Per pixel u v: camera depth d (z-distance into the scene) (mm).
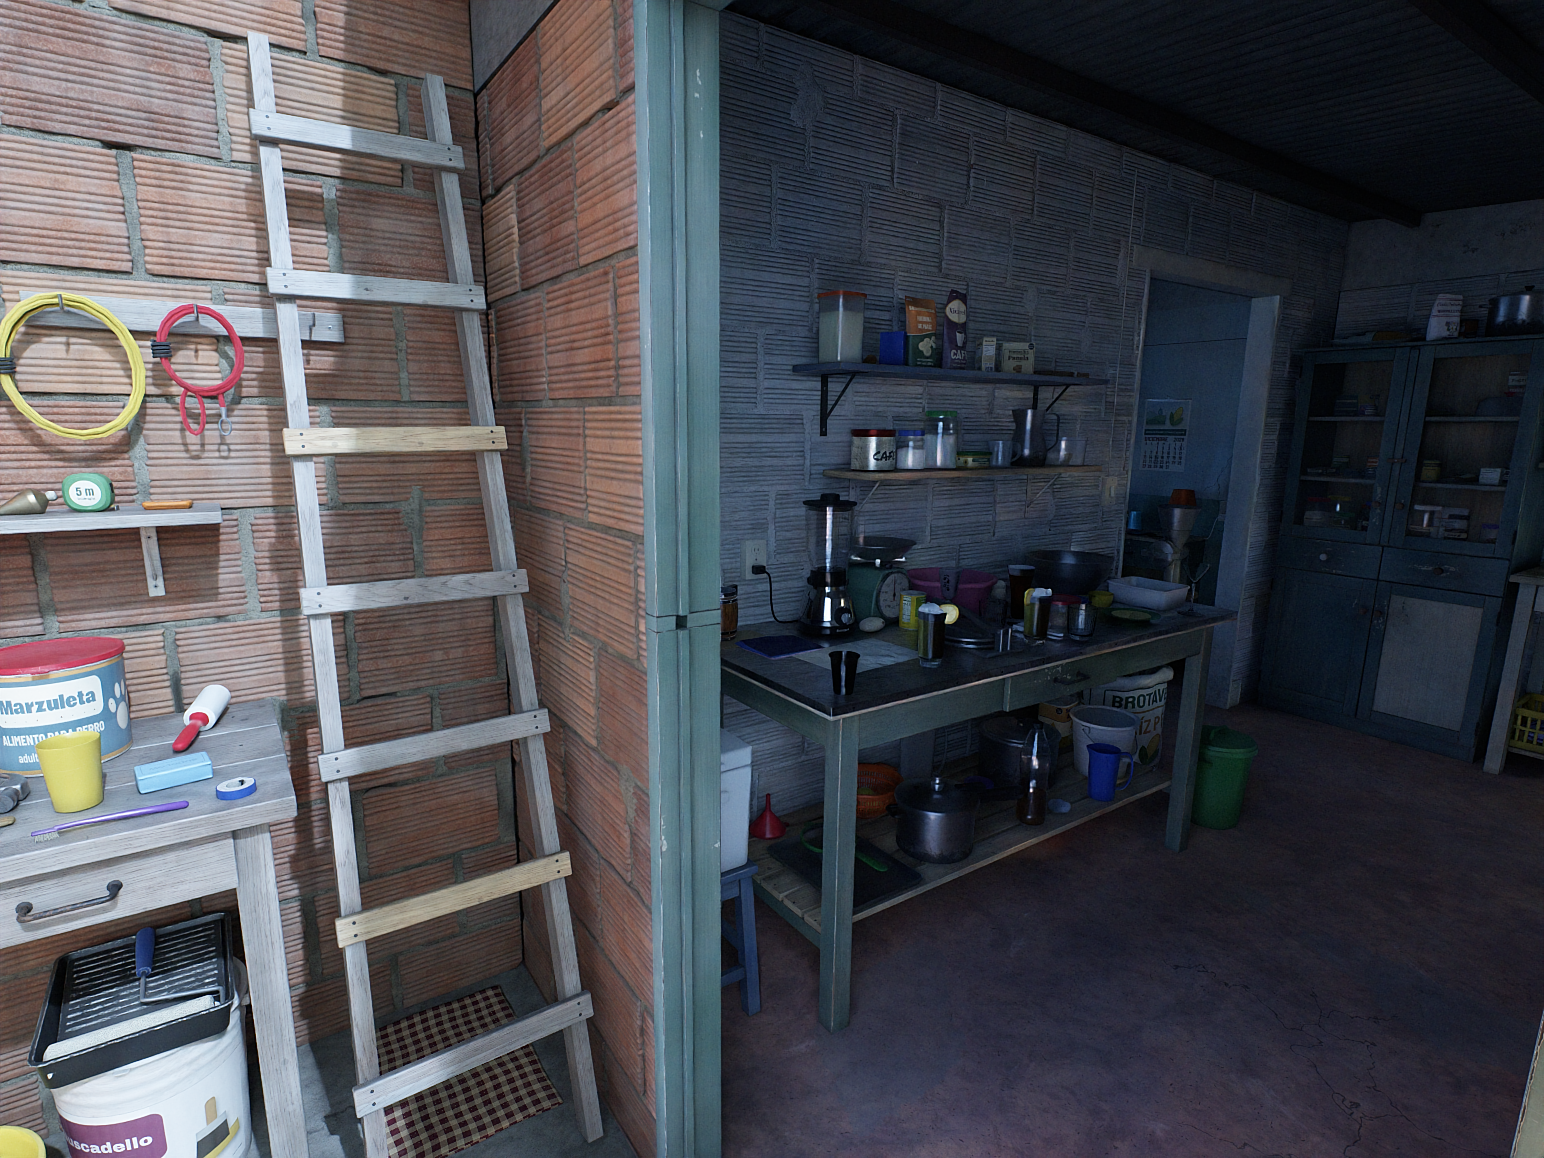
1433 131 2763
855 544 2519
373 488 1784
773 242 2246
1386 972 2193
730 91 2096
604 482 1404
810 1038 1937
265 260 1605
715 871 1442
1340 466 4148
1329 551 3920
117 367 1504
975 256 2681
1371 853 2807
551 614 1724
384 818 1914
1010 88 2558
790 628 2369
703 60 1176
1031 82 2289
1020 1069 1850
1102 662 2307
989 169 2648
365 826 1897
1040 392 2979
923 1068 1850
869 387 2520
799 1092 1780
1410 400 3596
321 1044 1903
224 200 1550
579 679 1605
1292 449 4007
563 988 1643
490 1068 1824
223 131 1535
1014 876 2641
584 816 1671
